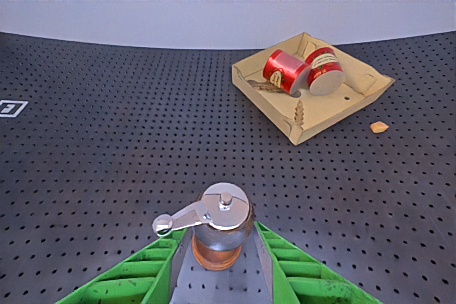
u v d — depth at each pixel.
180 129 0.548
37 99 0.617
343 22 0.680
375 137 0.513
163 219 0.118
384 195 0.433
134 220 0.415
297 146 0.506
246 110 0.582
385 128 0.505
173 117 0.574
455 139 0.503
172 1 0.642
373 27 0.696
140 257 0.114
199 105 0.599
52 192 0.457
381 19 0.679
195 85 0.650
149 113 0.584
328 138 0.516
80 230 0.411
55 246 0.398
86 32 0.751
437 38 0.711
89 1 0.670
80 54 0.741
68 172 0.483
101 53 0.747
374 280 0.356
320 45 0.644
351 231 0.395
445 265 0.371
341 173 0.461
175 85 0.652
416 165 0.469
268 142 0.515
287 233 0.393
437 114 0.547
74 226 0.415
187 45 0.753
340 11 0.654
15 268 0.385
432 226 0.402
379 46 0.715
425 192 0.436
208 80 0.667
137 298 0.089
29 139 0.538
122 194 0.447
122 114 0.586
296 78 0.528
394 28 0.703
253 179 0.458
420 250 0.381
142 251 0.115
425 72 0.631
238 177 0.461
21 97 0.620
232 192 0.152
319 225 0.400
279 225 0.401
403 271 0.364
